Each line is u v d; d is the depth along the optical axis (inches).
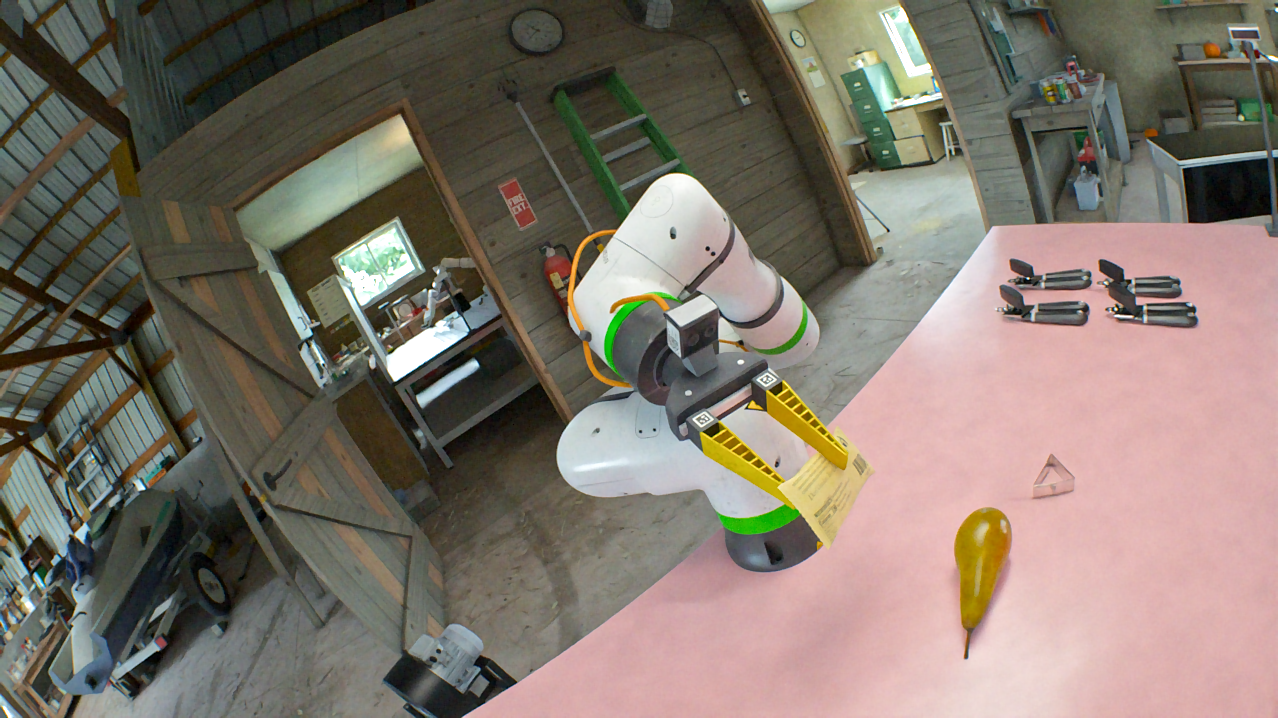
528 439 134.21
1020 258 37.93
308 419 69.53
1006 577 16.09
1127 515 13.69
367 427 125.02
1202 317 17.39
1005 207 89.44
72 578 56.00
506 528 98.37
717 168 119.83
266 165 73.33
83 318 119.37
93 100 38.88
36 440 120.00
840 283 132.51
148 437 169.94
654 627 24.15
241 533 178.38
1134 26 90.73
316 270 210.98
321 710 60.59
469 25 88.95
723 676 19.50
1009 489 20.01
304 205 157.11
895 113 201.95
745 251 27.04
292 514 51.79
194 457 174.74
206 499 177.60
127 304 152.27
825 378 95.74
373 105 82.35
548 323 103.50
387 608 60.89
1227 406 12.19
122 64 49.91
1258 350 11.81
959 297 38.27
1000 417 24.52
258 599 109.86
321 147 78.34
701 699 18.74
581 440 25.85
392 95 83.88
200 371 44.78
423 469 133.03
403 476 130.33
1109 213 69.37
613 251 23.93
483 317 151.44
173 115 86.17
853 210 129.87
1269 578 4.93
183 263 46.75
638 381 20.68
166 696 69.19
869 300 115.48
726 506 23.77
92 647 46.67
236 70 112.47
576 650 24.57
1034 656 12.03
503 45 93.09
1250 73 48.72
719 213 24.39
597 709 20.19
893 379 33.72
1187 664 6.26
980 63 74.86
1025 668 11.87
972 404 26.91
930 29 79.24
